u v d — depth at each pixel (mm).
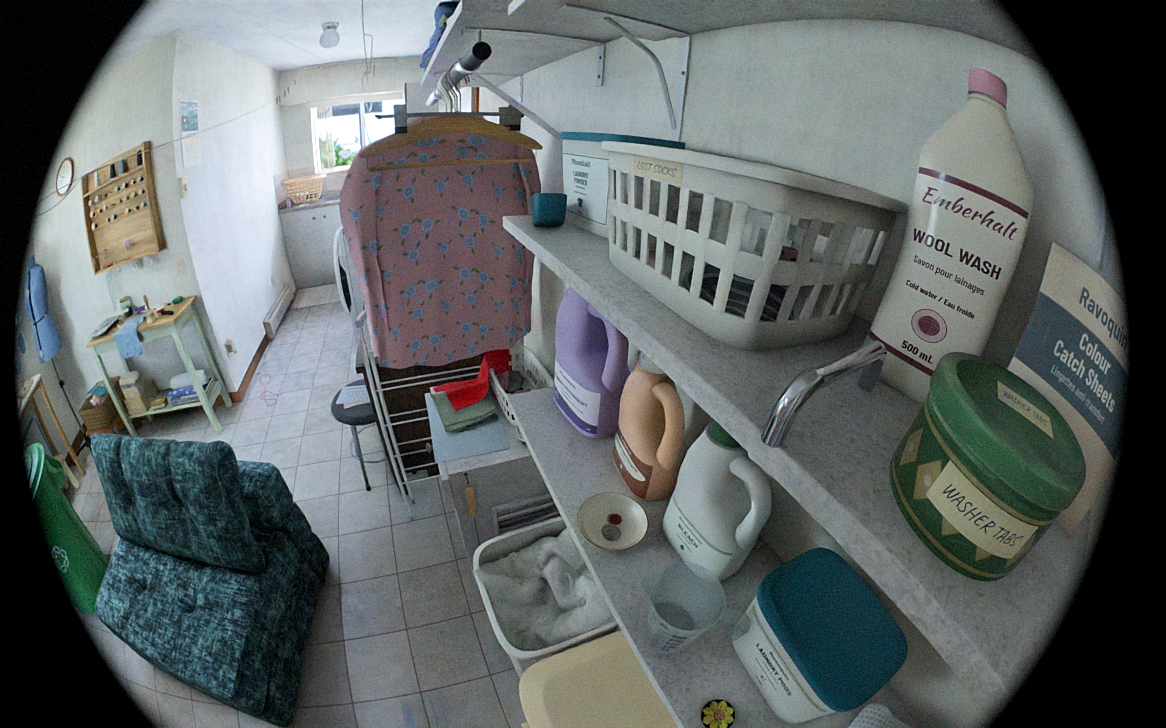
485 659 1139
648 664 352
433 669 1079
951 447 112
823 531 401
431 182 865
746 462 393
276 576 964
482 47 513
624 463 567
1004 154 119
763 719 284
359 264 886
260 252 2779
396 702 949
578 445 650
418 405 1522
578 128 811
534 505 1188
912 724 218
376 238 858
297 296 3620
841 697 212
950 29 151
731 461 401
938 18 147
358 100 3482
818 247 325
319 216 3521
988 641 70
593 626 809
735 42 383
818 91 311
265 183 2870
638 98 593
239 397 2130
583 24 455
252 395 2223
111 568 651
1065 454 76
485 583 865
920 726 209
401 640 1151
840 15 241
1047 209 138
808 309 242
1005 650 61
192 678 528
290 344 2818
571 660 701
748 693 314
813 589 311
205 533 817
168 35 864
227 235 2113
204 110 1532
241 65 1925
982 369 134
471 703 993
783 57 332
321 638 1083
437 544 1531
